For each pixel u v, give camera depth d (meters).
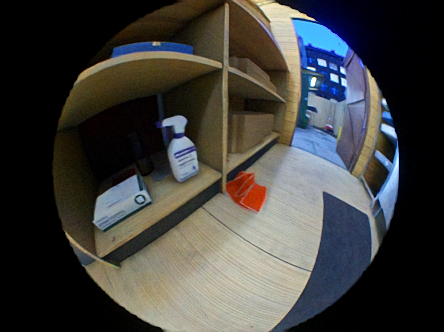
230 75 0.275
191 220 0.369
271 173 0.640
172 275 0.176
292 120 0.943
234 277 0.194
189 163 0.354
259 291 0.142
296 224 0.333
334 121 3.020
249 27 0.163
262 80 0.452
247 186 0.495
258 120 0.589
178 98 0.402
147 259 0.197
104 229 0.129
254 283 0.170
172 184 0.359
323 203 0.395
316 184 0.531
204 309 0.087
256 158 0.750
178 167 0.323
